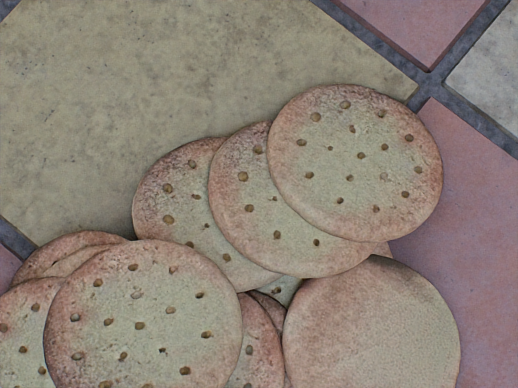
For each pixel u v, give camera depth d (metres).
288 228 0.503
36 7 0.559
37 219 0.537
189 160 0.528
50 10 0.558
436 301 0.516
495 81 0.548
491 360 0.519
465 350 0.520
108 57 0.553
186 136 0.543
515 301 0.525
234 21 0.556
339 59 0.551
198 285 0.477
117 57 0.552
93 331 0.472
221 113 0.546
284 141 0.514
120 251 0.486
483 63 0.550
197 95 0.548
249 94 0.548
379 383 0.500
